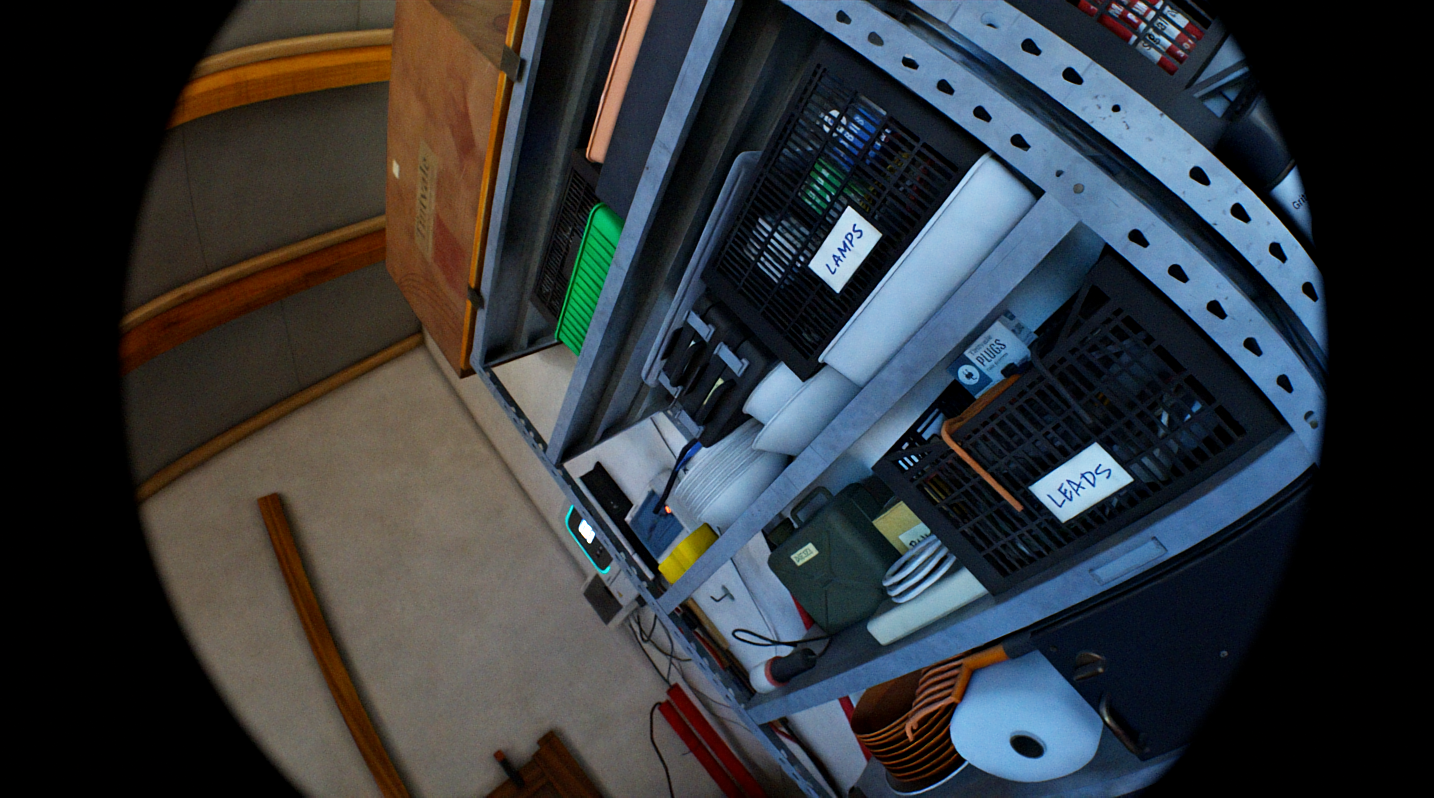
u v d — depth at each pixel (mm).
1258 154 294
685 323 758
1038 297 765
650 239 785
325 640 1597
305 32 1217
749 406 750
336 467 2020
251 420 1909
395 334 2391
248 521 1739
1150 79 371
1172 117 370
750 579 1450
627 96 653
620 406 1211
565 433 1023
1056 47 347
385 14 1379
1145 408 407
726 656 1603
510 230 1006
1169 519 396
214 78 1026
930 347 492
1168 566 425
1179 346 376
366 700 1569
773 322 653
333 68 1258
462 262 1067
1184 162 320
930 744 757
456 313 1170
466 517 2130
